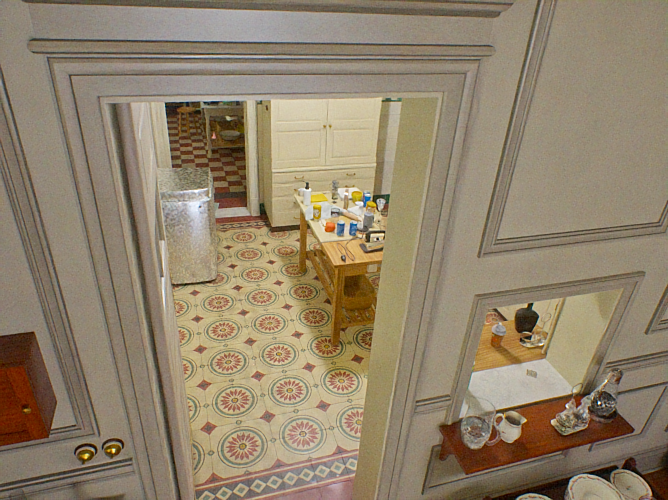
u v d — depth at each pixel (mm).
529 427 2272
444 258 1777
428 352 2008
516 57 1462
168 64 1177
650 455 3038
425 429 2268
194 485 2793
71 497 1843
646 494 2103
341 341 4094
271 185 5367
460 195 1657
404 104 1678
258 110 5446
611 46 1535
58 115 1173
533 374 2572
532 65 1481
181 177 4480
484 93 1491
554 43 1474
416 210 1671
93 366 1581
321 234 3960
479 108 1512
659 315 2332
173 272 4566
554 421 2287
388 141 6090
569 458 2805
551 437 2229
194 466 3016
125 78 1176
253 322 4253
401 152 1739
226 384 3614
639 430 2878
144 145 1706
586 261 2005
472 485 2645
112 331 1500
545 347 2694
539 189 1743
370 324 4309
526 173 1690
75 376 1570
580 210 1851
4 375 1338
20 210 1268
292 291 4687
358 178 5588
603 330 2278
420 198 1634
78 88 1159
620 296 2182
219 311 4363
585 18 1462
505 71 1474
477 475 2600
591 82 1581
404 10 1262
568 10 1434
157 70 1179
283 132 5111
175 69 1188
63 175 1265
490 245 1798
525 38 1440
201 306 4413
